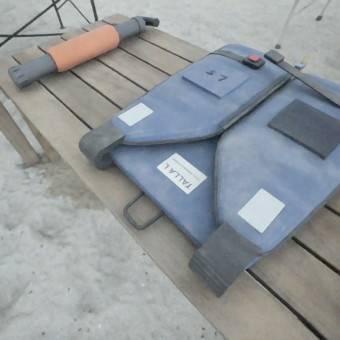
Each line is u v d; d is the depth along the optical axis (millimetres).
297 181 357
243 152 398
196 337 639
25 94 641
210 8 2052
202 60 591
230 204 335
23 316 685
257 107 485
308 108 444
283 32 1481
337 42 1599
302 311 313
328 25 1757
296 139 398
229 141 417
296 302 319
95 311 687
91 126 551
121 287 725
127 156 448
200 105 470
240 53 590
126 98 611
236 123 458
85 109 590
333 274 339
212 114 455
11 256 793
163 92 504
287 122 423
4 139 1143
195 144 460
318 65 1440
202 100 483
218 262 294
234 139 415
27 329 666
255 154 391
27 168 1021
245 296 327
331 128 420
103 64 736
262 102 494
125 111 473
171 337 642
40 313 687
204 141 464
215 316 314
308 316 309
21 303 705
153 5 2144
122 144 467
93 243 813
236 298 326
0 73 716
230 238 312
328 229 380
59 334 655
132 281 735
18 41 1804
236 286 335
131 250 793
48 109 596
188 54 735
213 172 417
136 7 2130
